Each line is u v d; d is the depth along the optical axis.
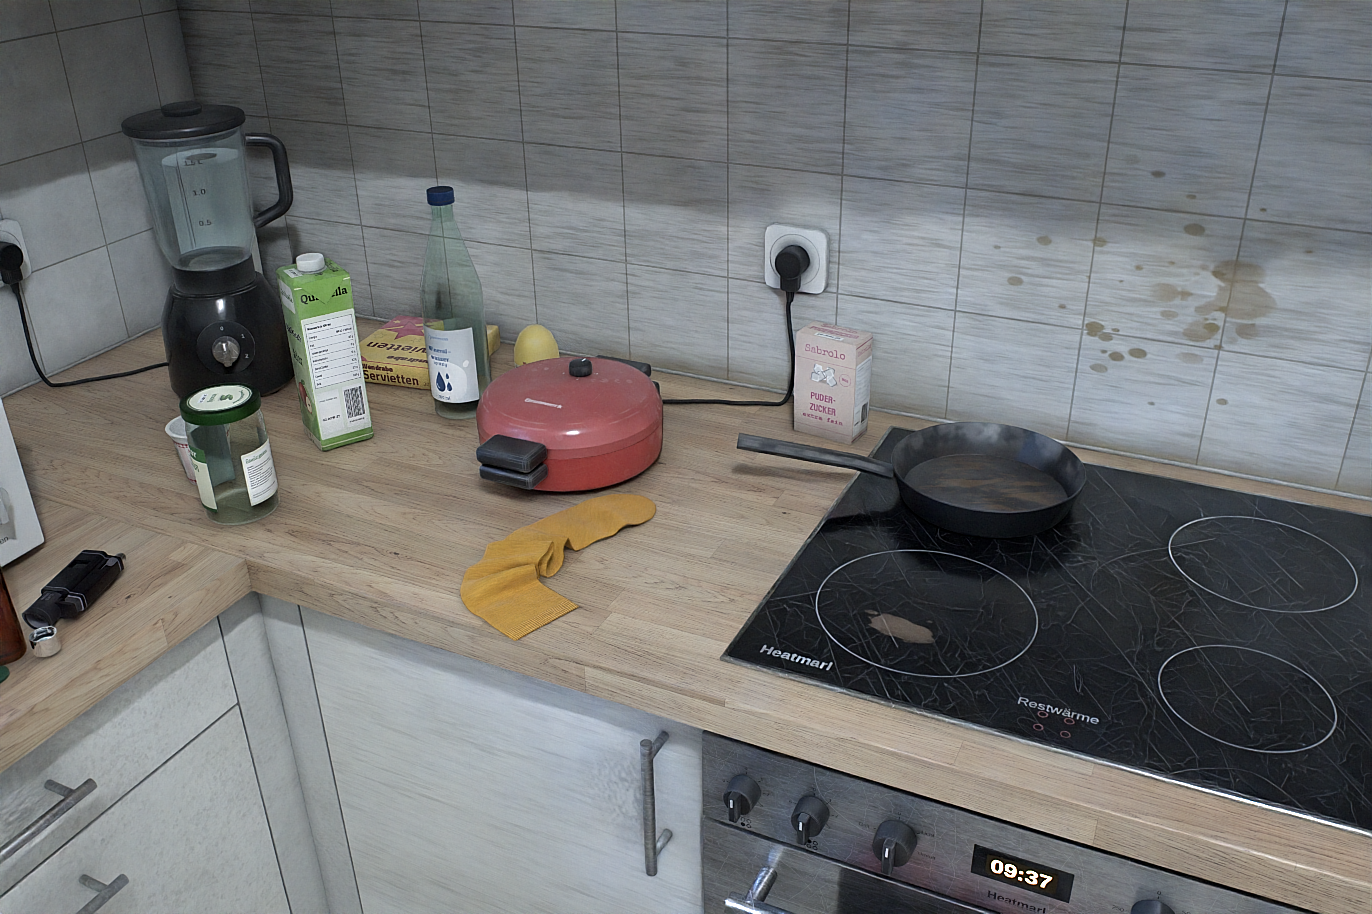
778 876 1.146
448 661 1.258
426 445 1.497
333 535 1.312
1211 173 1.267
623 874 1.286
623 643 1.132
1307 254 1.260
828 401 1.468
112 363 1.745
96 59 1.677
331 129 1.756
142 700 1.227
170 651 1.250
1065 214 1.352
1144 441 1.426
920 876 1.066
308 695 1.400
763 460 1.447
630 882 1.286
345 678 1.350
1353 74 1.170
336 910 1.588
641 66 1.500
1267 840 0.899
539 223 1.668
